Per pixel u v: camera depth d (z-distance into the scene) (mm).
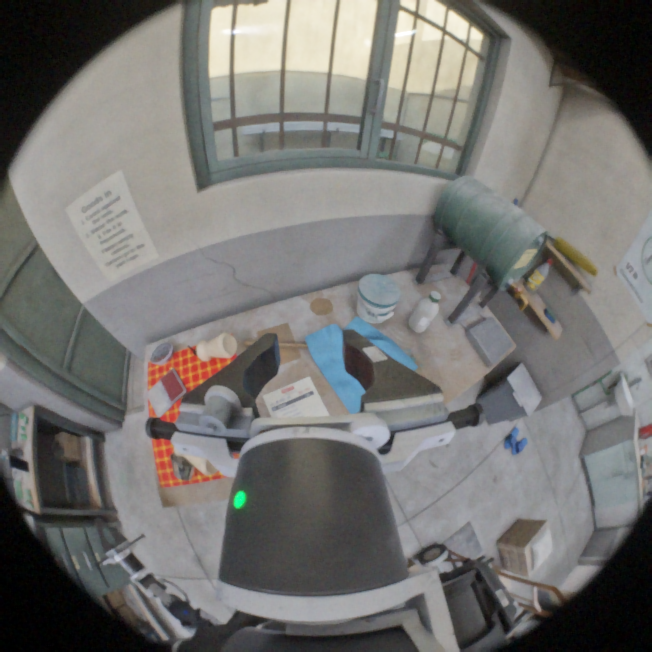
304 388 586
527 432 1258
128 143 173
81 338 788
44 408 388
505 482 1024
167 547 594
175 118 196
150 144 209
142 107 129
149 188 285
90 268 307
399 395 94
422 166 583
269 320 711
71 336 675
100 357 979
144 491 807
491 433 1285
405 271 926
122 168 206
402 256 875
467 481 1077
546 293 888
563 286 752
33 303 327
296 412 545
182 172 304
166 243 415
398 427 84
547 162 514
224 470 67
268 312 730
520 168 592
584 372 663
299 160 445
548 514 707
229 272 593
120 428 1009
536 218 781
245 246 549
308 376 610
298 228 578
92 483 548
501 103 291
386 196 589
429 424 85
